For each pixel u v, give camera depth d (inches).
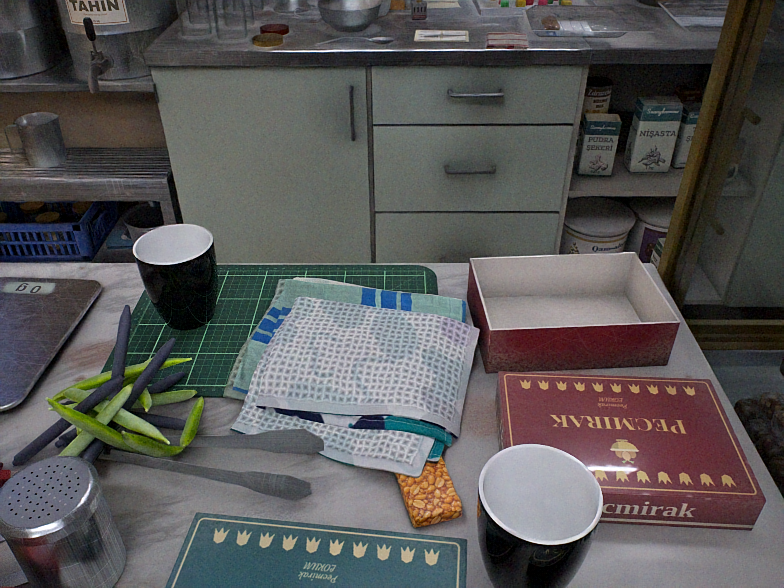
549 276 31.51
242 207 76.35
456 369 26.44
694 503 21.19
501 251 79.20
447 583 17.83
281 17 75.63
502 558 18.11
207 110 69.81
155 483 23.54
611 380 25.32
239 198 75.69
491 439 25.02
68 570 18.84
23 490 18.71
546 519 20.75
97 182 75.29
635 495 21.17
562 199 75.91
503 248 78.96
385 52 65.25
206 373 27.91
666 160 78.14
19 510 18.18
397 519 22.25
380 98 68.78
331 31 70.70
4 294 31.61
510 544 17.53
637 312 30.79
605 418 23.76
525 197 75.05
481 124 70.74
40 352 28.20
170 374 27.88
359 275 33.62
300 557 18.49
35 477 19.08
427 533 21.81
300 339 27.05
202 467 23.08
